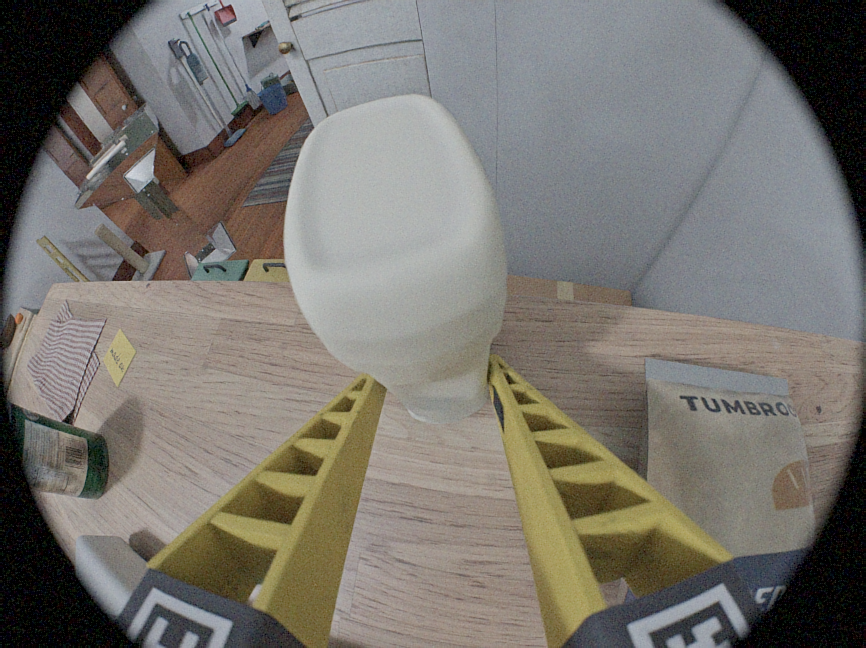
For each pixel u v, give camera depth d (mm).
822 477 103
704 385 126
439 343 53
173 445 183
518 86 433
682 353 169
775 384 116
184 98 1754
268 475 54
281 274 795
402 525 150
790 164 236
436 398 106
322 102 674
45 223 921
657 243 690
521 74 411
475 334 56
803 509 57
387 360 55
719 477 83
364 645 118
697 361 164
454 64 414
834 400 122
